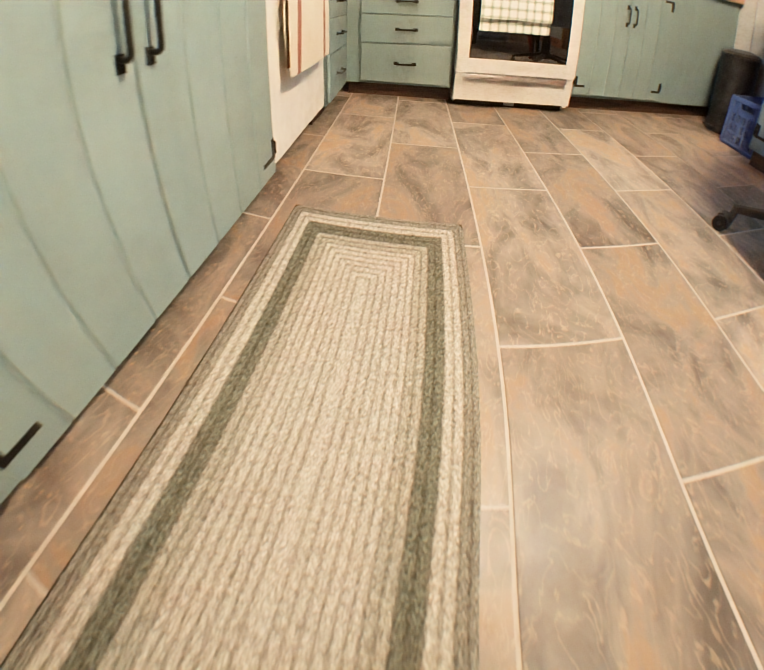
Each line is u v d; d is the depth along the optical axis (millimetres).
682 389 221
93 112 333
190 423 317
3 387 148
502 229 793
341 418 351
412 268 684
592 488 153
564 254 656
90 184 326
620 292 490
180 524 159
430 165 1176
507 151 1247
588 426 248
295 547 152
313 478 252
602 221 742
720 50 1223
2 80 216
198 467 248
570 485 171
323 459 282
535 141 1319
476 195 966
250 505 204
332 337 512
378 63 1903
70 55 296
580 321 457
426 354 461
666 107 1511
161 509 172
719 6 1160
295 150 1316
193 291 607
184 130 516
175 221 489
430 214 892
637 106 1583
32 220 242
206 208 583
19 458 121
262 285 636
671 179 856
